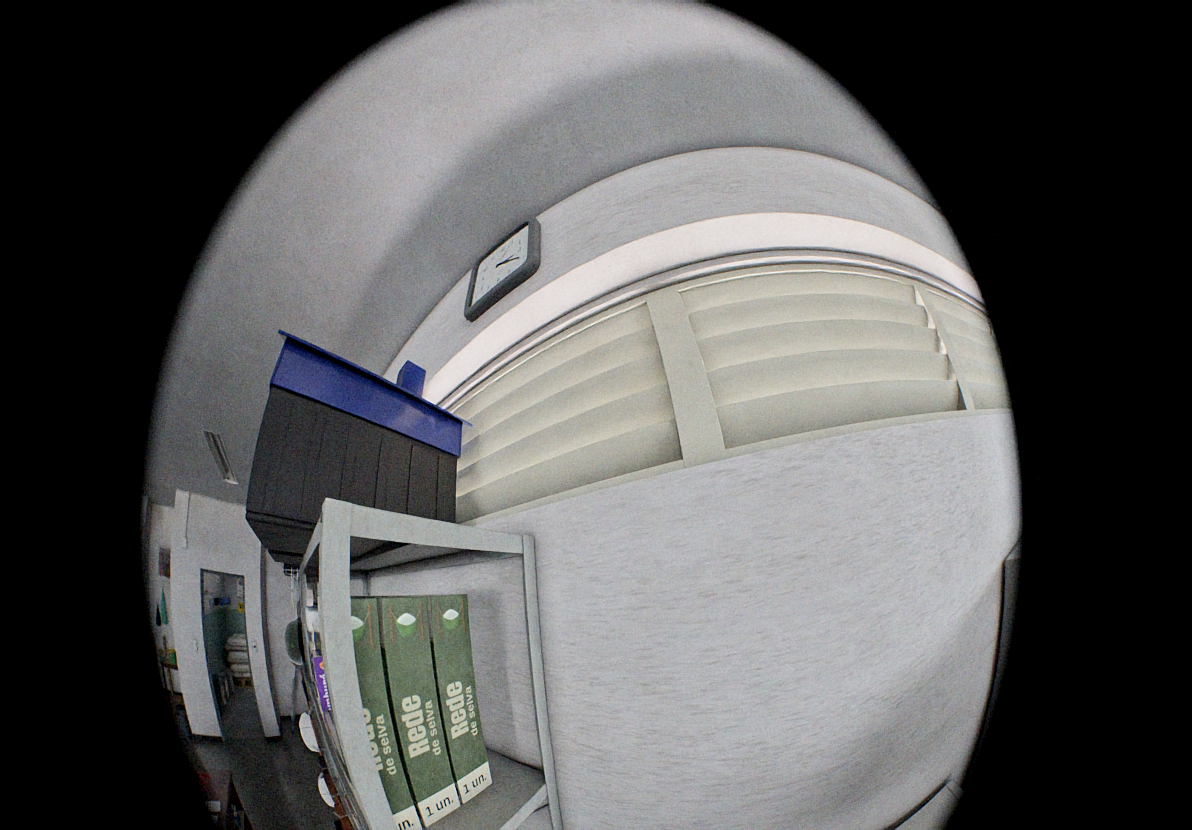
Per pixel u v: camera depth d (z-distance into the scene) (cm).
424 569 71.8
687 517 40.1
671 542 41.0
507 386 69.2
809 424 34.9
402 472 47.2
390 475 44.3
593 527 47.7
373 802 14.5
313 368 26.1
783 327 35.1
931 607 13.2
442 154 28.3
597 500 47.9
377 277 54.9
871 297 21.4
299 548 37.8
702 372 42.4
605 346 53.8
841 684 23.6
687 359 43.9
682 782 34.3
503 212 52.1
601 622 45.2
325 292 45.8
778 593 31.9
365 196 26.8
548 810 44.9
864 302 23.2
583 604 47.1
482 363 67.3
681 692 37.3
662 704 38.4
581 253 44.2
